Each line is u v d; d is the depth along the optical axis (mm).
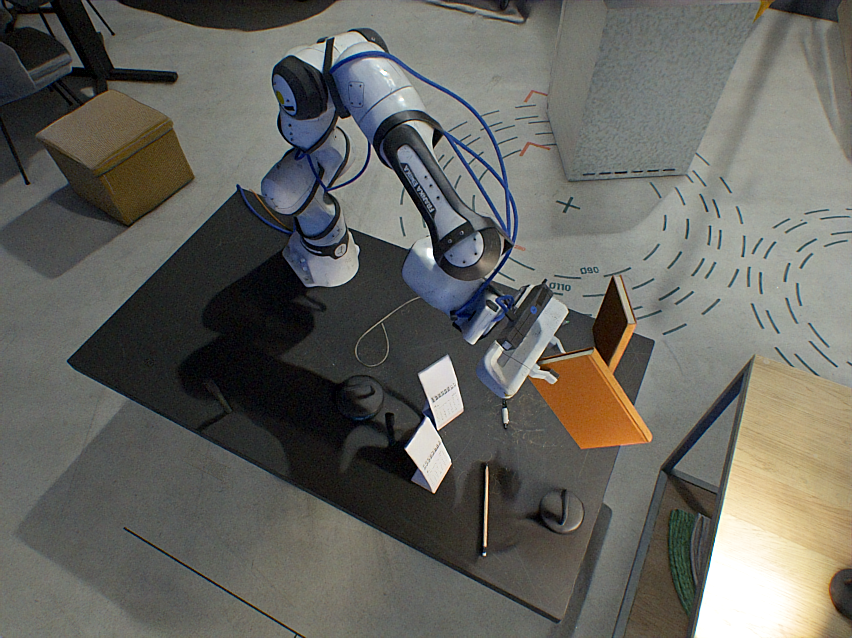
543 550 1144
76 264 2616
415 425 1304
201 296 1528
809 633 981
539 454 1260
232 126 3186
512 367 930
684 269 2542
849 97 3254
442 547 1150
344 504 1203
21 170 2888
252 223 1682
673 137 2690
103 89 3330
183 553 1881
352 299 1515
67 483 2023
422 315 1481
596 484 1219
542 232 2684
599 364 917
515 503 1199
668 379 2225
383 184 2892
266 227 1672
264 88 3391
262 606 1786
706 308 2418
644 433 976
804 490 1124
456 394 1275
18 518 1955
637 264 2563
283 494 1989
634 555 1855
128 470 2048
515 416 1313
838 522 1087
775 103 3230
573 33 2621
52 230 2744
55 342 2371
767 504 1109
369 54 889
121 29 3812
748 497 1118
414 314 1483
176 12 3929
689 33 2280
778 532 1079
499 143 3062
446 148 3046
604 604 1774
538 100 3279
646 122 2611
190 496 1990
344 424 1308
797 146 3013
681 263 2562
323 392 1357
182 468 2049
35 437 2127
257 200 1738
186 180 2887
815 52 3524
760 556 1055
